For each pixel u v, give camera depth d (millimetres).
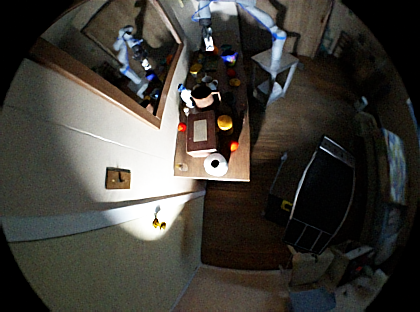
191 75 821
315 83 1227
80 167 228
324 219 530
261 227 1274
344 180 511
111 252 292
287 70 1383
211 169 579
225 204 1427
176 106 749
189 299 728
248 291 827
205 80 673
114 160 354
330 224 506
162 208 630
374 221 434
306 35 808
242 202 1378
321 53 1160
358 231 752
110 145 332
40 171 105
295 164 1256
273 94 1233
